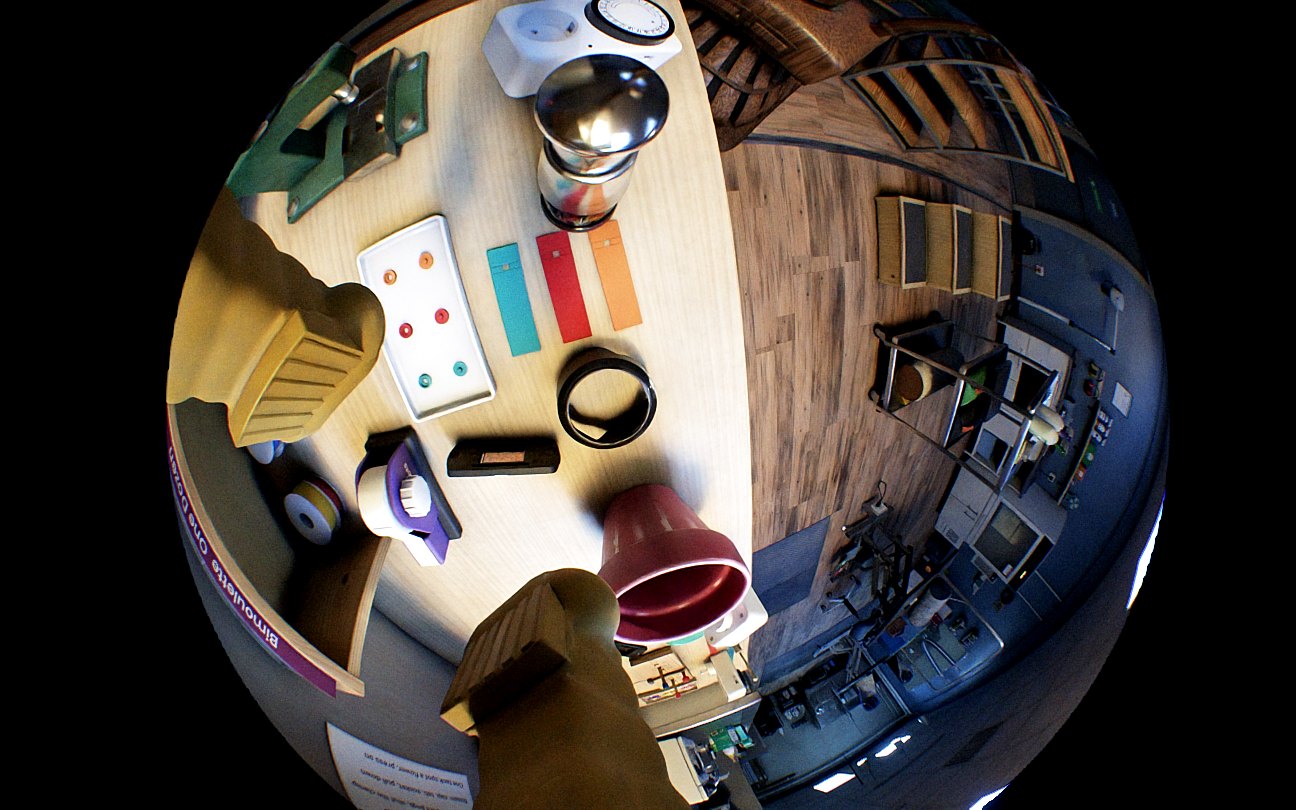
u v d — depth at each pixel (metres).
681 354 0.288
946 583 1.482
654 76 0.067
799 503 1.795
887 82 0.695
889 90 0.721
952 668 2.908
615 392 0.285
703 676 0.751
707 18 0.286
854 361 1.422
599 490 0.329
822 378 1.402
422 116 0.118
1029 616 1.655
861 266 1.191
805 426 1.507
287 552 0.179
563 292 0.231
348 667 0.119
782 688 5.451
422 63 0.083
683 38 0.146
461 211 0.179
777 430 1.457
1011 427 1.904
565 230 0.208
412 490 0.204
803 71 0.314
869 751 3.425
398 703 0.232
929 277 1.117
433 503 0.257
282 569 0.157
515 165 0.176
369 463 0.206
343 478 0.227
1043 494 1.726
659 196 0.219
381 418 0.222
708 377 0.307
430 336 0.209
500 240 0.200
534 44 0.084
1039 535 1.481
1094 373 0.948
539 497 0.311
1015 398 1.116
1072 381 1.287
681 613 0.312
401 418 0.230
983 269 0.931
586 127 0.070
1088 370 1.055
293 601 0.152
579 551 0.362
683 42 0.149
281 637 0.060
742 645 0.695
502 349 0.237
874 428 1.721
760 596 2.230
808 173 0.941
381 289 0.177
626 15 0.091
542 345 0.247
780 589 2.289
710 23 0.291
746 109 0.494
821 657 4.819
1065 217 0.759
